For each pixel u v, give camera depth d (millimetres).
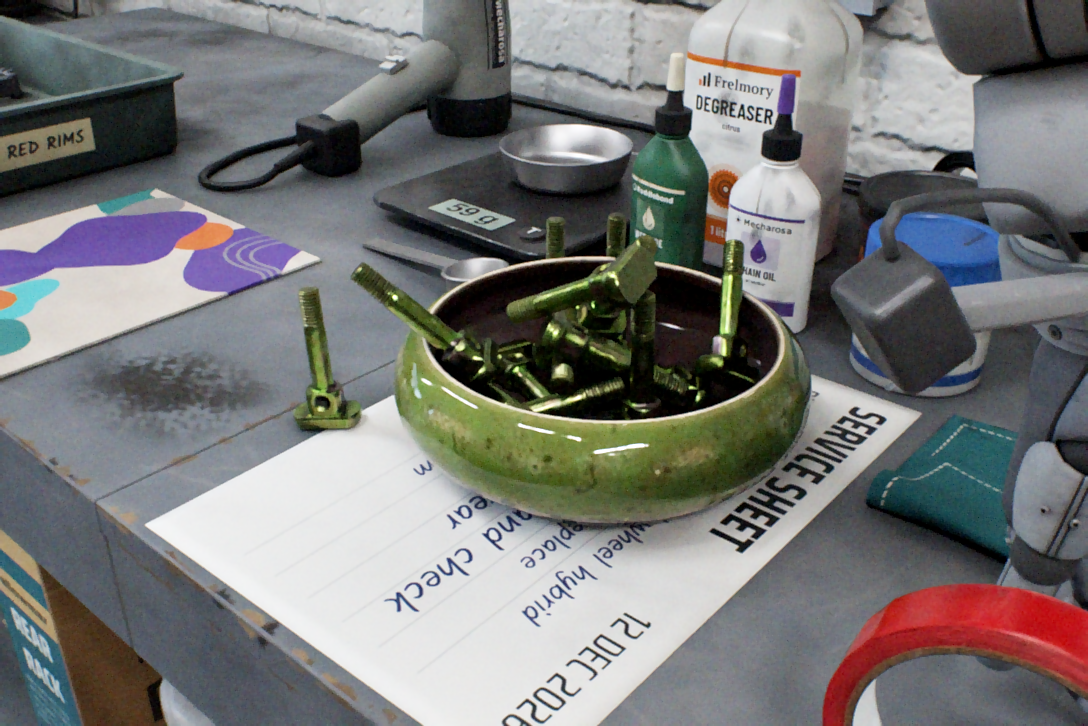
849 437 509
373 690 368
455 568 425
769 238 578
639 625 396
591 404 464
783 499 465
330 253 704
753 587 415
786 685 371
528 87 1053
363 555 432
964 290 226
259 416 525
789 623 398
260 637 394
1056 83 236
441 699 364
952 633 268
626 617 400
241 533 444
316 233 734
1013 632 259
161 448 500
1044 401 283
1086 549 295
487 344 454
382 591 413
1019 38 227
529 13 1018
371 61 1173
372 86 854
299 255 694
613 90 984
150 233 727
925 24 773
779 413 426
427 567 425
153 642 482
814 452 497
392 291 434
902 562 429
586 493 401
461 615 401
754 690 369
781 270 583
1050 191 239
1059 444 287
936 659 382
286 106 1014
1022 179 241
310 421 509
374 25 1172
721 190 657
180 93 1055
